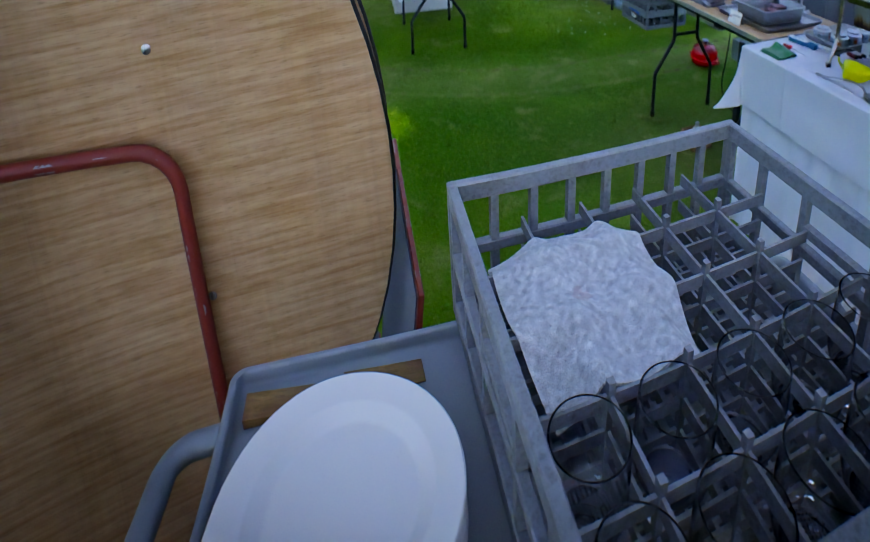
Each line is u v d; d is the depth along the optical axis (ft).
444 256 7.467
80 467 2.855
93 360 2.767
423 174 9.386
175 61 2.653
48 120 2.475
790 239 2.214
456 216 2.090
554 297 1.926
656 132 10.893
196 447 1.784
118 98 2.577
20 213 2.507
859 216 1.999
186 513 3.141
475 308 2.012
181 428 3.024
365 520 1.450
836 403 1.510
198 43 2.682
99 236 2.660
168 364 2.923
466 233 1.984
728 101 7.789
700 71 13.823
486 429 1.829
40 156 2.491
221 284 2.955
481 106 12.026
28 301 2.597
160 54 2.618
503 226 8.134
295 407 1.722
